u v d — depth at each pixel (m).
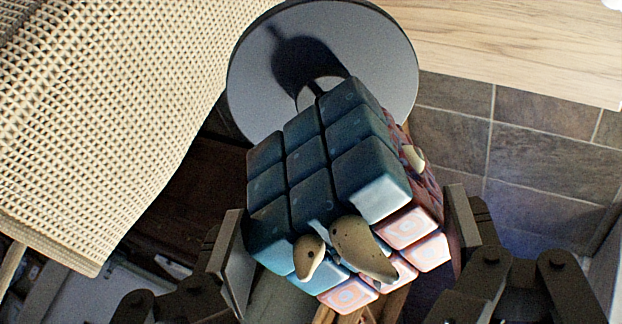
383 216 0.165
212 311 0.131
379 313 2.362
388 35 0.247
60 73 0.246
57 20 0.238
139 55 0.289
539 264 0.122
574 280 0.113
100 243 0.295
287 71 0.255
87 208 0.276
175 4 0.302
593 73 0.386
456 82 1.776
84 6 0.248
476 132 1.953
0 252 3.208
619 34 0.340
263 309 2.608
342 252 0.155
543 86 0.428
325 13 0.236
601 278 1.897
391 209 0.163
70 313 2.854
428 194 0.182
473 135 1.977
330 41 0.246
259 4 0.387
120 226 0.309
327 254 0.179
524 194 2.143
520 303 0.125
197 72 0.343
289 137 0.199
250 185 0.197
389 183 0.156
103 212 0.289
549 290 0.112
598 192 1.879
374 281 0.185
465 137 2.011
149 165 0.314
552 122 1.699
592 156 1.730
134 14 0.275
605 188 1.836
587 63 0.381
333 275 0.183
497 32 0.405
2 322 2.853
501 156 2.002
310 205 0.165
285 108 0.269
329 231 0.162
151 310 0.135
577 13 0.347
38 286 2.771
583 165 1.797
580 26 0.355
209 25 0.338
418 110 2.008
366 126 0.171
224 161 2.703
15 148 0.230
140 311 0.134
